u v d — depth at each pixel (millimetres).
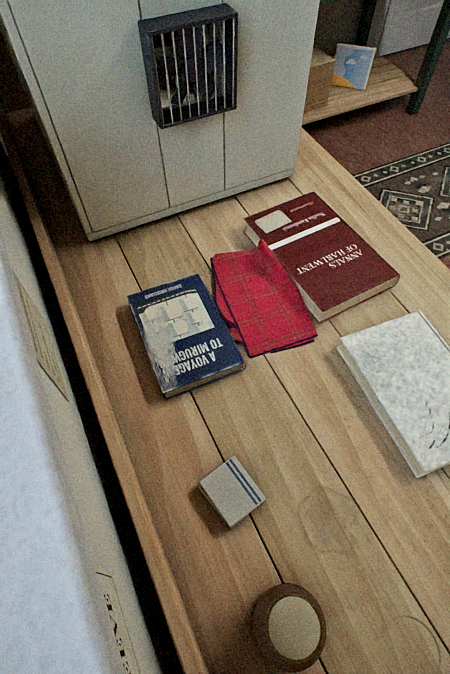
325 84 2296
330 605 473
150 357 621
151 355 623
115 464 491
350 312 696
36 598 181
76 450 437
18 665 169
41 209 839
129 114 626
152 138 671
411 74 2926
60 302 622
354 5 2674
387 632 459
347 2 2639
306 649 378
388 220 817
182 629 405
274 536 512
